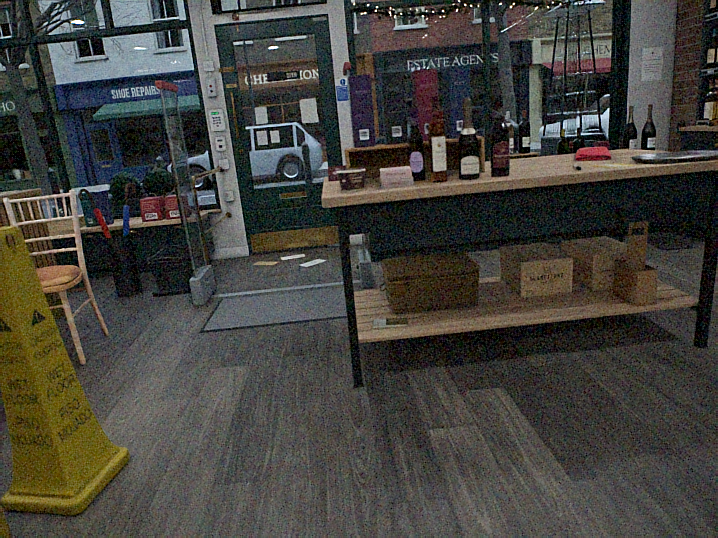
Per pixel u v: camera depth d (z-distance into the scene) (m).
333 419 1.947
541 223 4.104
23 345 1.476
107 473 1.680
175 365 2.557
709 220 2.065
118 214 4.769
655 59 4.469
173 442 1.891
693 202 3.873
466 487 1.516
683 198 2.019
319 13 4.234
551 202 1.996
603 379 2.037
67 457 1.570
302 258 4.494
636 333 2.413
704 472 1.467
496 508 1.421
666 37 4.421
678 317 2.541
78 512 1.543
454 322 2.245
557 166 2.190
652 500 1.386
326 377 2.286
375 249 4.088
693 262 3.364
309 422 1.942
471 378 2.153
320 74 4.376
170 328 3.084
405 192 1.896
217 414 2.060
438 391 2.076
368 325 2.305
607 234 4.203
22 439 1.560
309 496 1.543
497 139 1.963
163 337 2.949
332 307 3.161
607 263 2.433
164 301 3.634
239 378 2.355
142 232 4.380
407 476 1.590
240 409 2.082
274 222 4.728
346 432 1.855
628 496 1.411
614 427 1.725
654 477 1.472
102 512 1.548
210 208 4.780
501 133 1.952
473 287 2.385
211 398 2.194
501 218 2.005
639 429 1.699
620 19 4.482
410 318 2.340
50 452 1.550
